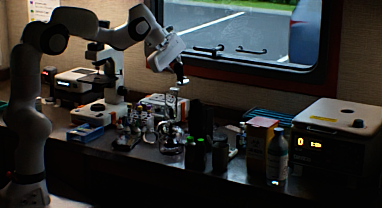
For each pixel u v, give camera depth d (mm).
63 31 2486
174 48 2894
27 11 3575
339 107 2625
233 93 3074
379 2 2642
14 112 2557
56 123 3027
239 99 3067
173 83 3225
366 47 2713
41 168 2619
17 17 3622
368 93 2757
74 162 2870
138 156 2667
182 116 3062
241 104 3068
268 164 2397
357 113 2557
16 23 3636
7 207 2569
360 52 2731
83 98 3201
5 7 3645
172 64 3194
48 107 3244
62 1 3438
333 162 2435
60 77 3226
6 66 3721
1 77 3674
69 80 3200
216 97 3125
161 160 2631
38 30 2493
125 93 3099
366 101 2770
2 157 3090
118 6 3271
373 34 2686
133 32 2731
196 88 3167
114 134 2901
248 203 2482
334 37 2763
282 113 2871
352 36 2730
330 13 2744
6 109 2599
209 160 2636
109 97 3126
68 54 3508
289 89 2923
